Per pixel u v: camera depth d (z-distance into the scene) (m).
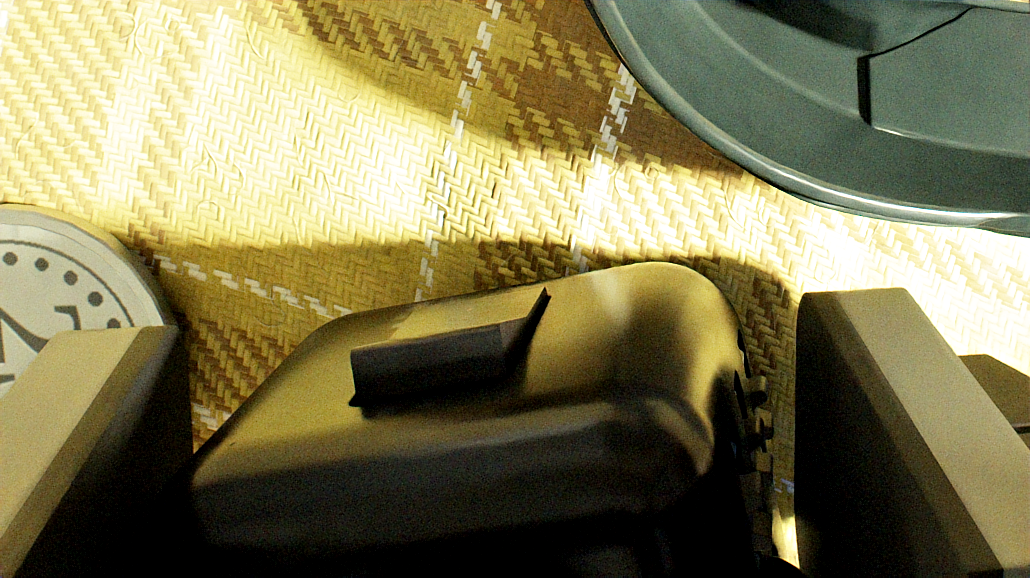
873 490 0.077
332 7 0.101
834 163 0.088
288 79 0.102
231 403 0.105
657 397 0.074
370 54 0.101
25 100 0.103
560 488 0.070
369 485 0.072
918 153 0.095
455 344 0.080
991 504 0.066
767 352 0.103
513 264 0.103
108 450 0.074
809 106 0.096
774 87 0.096
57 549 0.066
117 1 0.101
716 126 0.083
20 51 0.102
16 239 0.102
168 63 0.102
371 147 0.102
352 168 0.103
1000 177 0.093
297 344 0.104
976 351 0.103
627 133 0.102
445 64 0.101
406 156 0.102
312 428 0.076
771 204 0.102
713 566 0.072
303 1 0.101
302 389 0.083
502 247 0.103
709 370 0.082
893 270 0.102
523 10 0.100
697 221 0.102
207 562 0.071
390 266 0.103
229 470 0.074
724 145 0.082
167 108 0.102
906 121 0.097
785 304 0.103
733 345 0.090
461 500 0.071
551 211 0.103
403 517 0.071
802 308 0.095
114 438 0.075
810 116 0.094
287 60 0.102
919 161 0.093
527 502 0.070
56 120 0.103
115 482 0.075
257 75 0.102
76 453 0.071
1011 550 0.062
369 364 0.080
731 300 0.103
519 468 0.071
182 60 0.102
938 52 0.097
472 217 0.103
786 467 0.104
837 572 0.086
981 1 0.091
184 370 0.091
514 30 0.101
